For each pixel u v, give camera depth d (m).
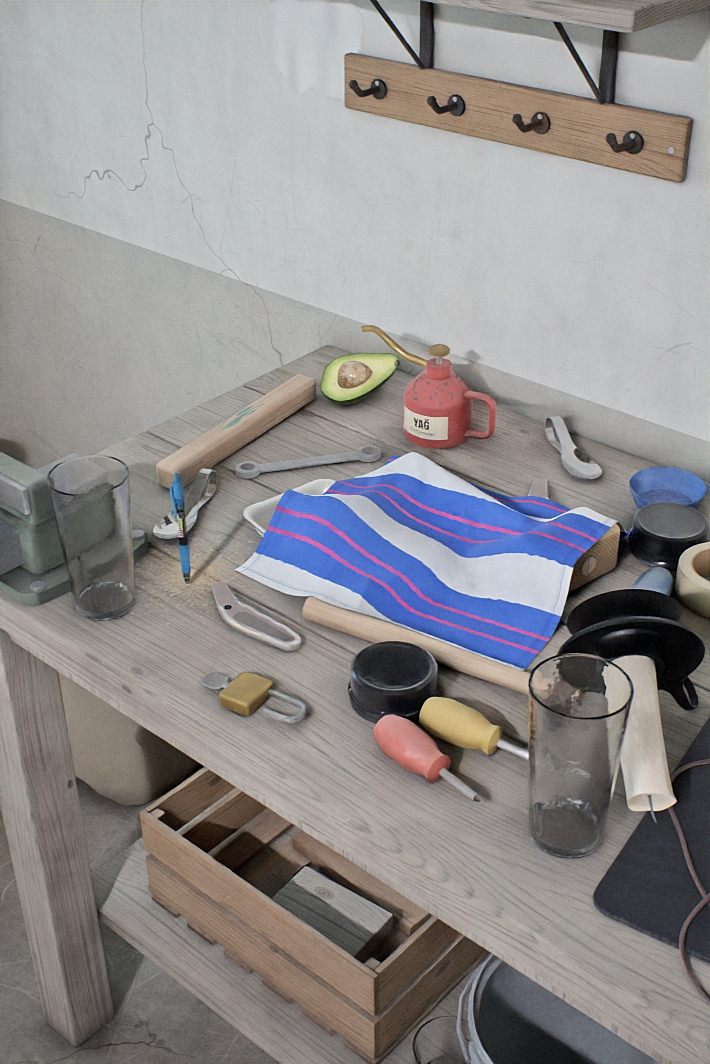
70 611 1.417
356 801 1.170
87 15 2.054
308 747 1.231
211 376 2.216
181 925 1.861
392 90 1.696
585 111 1.522
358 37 1.717
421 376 1.700
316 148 1.847
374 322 1.910
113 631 1.386
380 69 1.695
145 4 1.958
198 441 1.662
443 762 1.174
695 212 1.499
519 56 1.569
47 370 2.552
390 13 1.668
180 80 1.974
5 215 2.431
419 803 1.167
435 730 1.221
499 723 1.255
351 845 1.168
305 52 1.787
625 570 1.470
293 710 1.275
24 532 1.411
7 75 2.254
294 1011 1.737
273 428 1.762
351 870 1.902
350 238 1.874
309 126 1.839
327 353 1.958
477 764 1.208
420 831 1.139
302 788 1.186
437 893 1.109
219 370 2.195
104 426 2.498
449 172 1.709
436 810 1.160
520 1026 1.596
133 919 1.871
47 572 1.451
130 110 2.078
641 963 1.018
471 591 1.432
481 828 1.141
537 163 1.613
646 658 1.190
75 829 1.776
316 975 1.679
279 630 1.368
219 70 1.911
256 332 2.093
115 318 2.332
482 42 1.595
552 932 1.045
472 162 1.678
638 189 1.535
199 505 1.591
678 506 1.509
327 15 1.736
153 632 1.384
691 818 1.141
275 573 1.459
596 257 1.612
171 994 2.030
